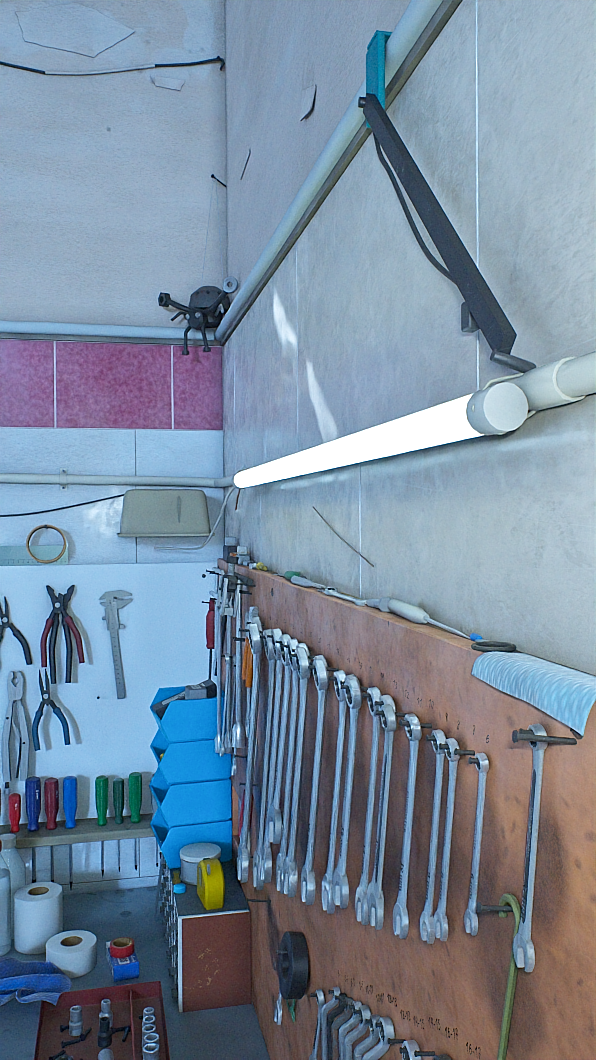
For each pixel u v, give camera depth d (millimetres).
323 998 961
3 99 1868
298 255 1199
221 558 1847
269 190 1465
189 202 1955
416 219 748
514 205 570
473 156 632
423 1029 665
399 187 722
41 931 1635
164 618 1921
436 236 604
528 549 556
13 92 1872
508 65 577
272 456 1399
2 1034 1381
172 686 1927
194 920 1440
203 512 1847
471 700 571
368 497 892
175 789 1634
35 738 1824
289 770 1057
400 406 793
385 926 753
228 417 1889
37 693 1866
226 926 1452
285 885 978
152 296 1939
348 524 966
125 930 1725
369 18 912
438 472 704
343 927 888
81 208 1905
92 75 1907
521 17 558
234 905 1482
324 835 962
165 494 1833
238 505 1759
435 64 702
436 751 613
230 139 1900
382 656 754
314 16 1146
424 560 737
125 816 1901
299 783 965
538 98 538
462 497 658
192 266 1958
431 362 717
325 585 1070
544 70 530
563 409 512
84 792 1889
